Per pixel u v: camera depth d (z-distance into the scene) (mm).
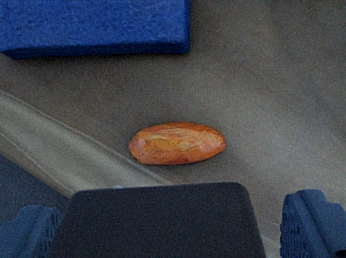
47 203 1216
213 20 287
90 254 81
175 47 274
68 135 291
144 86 289
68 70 295
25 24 277
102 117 290
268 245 273
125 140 287
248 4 286
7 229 154
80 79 293
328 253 133
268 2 285
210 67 285
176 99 286
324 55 279
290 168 276
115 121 289
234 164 279
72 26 273
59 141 292
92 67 293
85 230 88
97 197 100
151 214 93
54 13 275
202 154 269
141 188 103
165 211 93
